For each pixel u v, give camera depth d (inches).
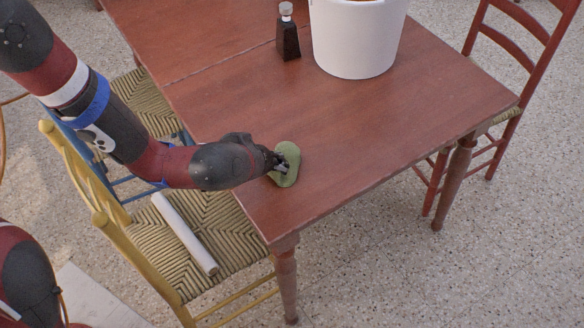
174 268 57.28
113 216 54.38
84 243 80.54
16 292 29.84
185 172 36.03
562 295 71.79
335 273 75.51
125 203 78.46
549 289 72.45
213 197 63.42
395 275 74.90
